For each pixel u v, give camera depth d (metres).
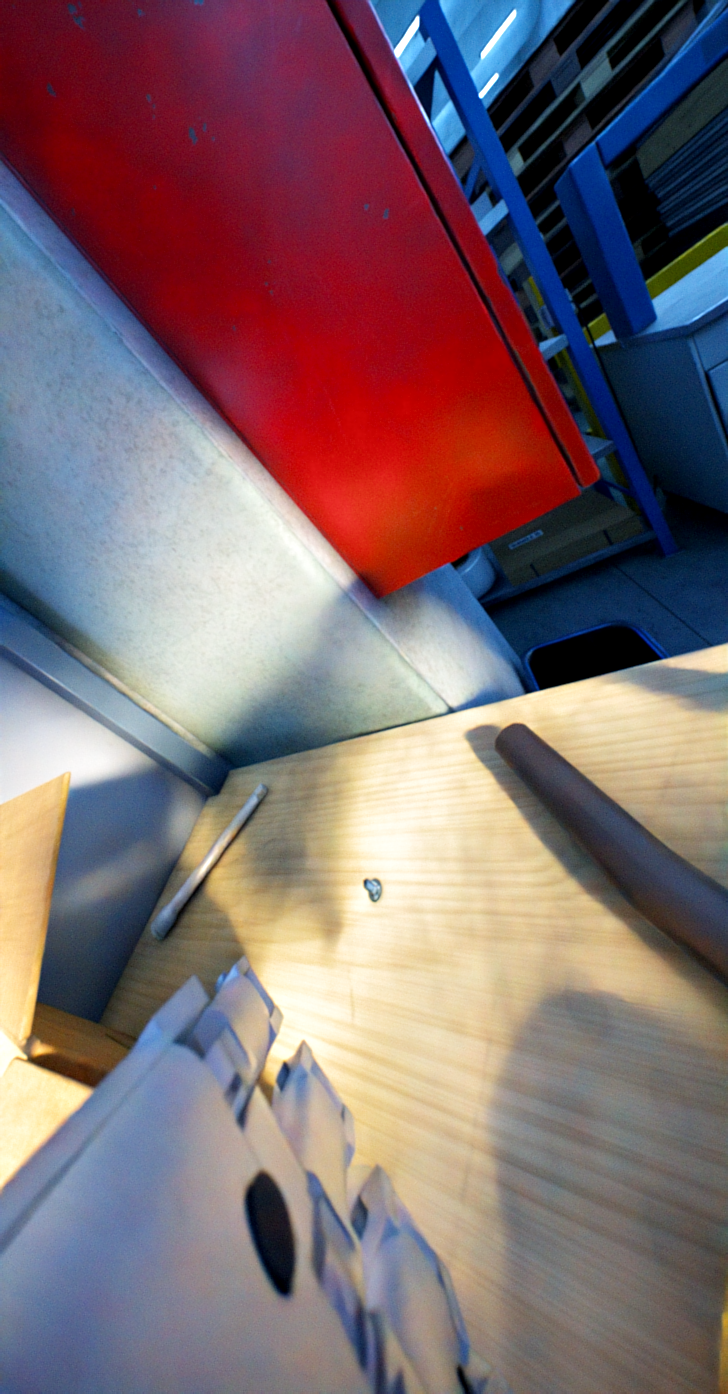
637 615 1.067
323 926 0.215
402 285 0.193
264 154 0.178
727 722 0.163
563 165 2.056
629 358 1.000
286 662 0.339
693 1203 0.093
